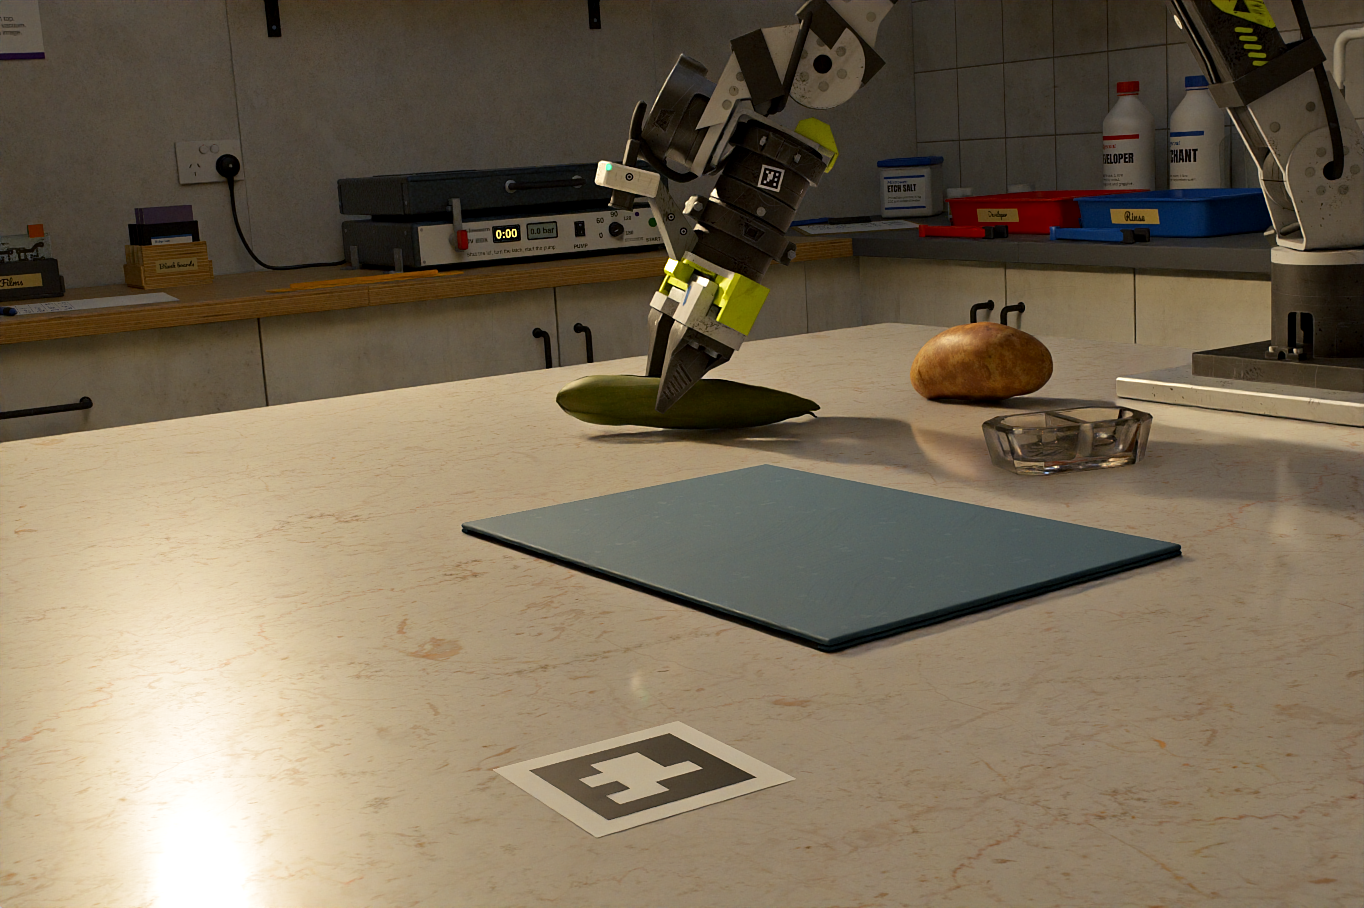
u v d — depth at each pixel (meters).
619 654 0.648
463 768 0.537
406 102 3.154
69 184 2.884
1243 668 0.586
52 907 0.453
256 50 3.008
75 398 2.370
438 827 0.491
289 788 0.529
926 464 0.979
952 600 0.674
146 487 1.064
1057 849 0.449
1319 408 1.028
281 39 3.027
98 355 2.377
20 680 0.664
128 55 2.904
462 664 0.648
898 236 2.888
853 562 0.744
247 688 0.635
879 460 1.000
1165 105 3.079
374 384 2.580
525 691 0.610
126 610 0.762
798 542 0.787
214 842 0.490
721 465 1.016
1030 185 3.231
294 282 2.688
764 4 3.500
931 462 0.984
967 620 0.664
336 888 0.453
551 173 2.784
